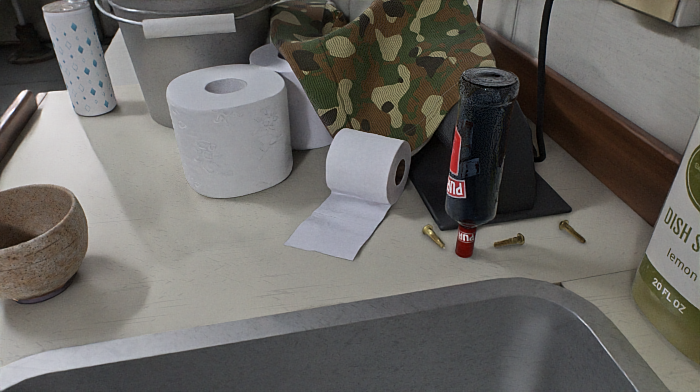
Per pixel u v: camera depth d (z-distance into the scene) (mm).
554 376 410
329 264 425
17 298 375
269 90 486
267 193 513
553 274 413
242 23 572
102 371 346
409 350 400
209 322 374
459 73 504
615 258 428
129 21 531
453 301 387
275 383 388
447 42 547
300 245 445
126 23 535
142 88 626
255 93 480
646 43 457
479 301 388
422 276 412
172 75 580
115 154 582
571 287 400
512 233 457
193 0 530
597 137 518
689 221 317
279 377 385
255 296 396
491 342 416
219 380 374
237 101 466
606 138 504
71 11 594
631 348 348
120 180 536
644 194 463
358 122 529
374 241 449
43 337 363
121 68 953
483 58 510
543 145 487
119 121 652
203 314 381
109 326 372
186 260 431
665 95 443
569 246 441
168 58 567
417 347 400
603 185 519
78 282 410
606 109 504
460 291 395
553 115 589
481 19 764
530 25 637
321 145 589
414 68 545
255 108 467
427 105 514
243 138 475
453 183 387
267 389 389
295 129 571
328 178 489
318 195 509
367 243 447
